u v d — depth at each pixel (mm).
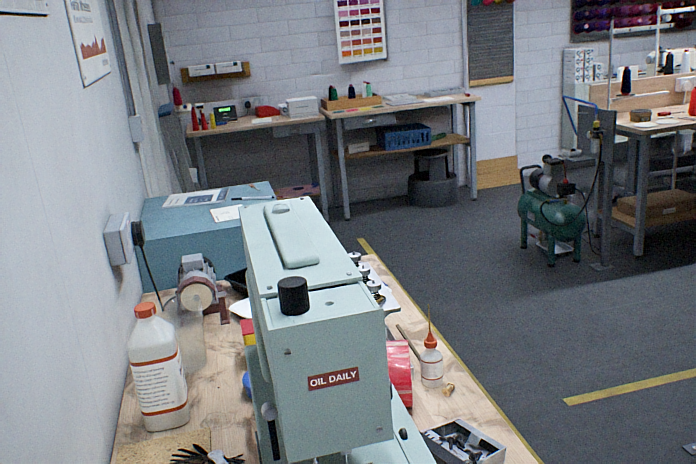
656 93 3928
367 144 5045
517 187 5472
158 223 1984
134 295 1704
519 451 1056
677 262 3740
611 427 2401
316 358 600
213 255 1898
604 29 5388
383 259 4193
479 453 985
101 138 1590
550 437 2378
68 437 912
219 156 5084
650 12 5507
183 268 1617
